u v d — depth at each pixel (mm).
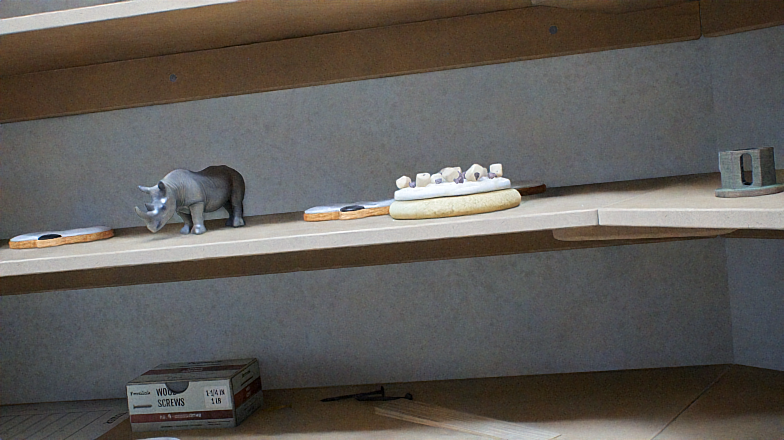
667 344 1019
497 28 1000
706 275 1004
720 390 915
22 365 1167
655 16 969
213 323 1114
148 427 982
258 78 1054
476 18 1003
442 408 933
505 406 938
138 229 1062
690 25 964
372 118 1055
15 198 1147
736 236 961
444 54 1013
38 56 968
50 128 1129
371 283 1074
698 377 967
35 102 1108
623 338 1027
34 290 1131
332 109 1063
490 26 1001
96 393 1152
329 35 1035
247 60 1055
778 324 958
